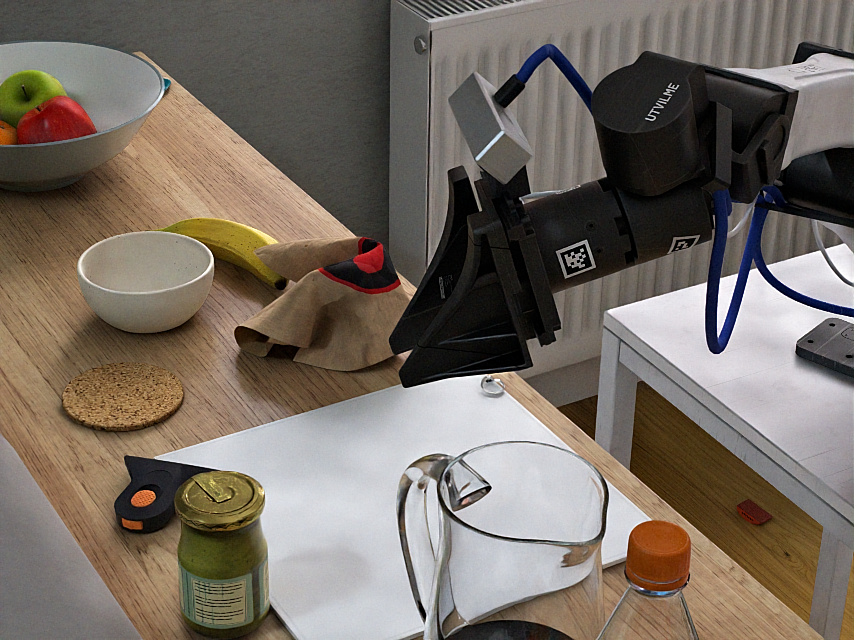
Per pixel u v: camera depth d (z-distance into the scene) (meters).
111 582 1.346
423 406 1.545
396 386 1.571
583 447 1.505
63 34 2.307
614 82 1.074
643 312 1.773
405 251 2.636
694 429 2.979
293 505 1.423
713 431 1.662
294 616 1.309
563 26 2.534
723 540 2.728
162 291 1.603
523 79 1.086
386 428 1.516
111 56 1.982
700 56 2.692
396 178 2.605
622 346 1.763
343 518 1.410
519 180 1.092
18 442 1.498
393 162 2.601
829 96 1.240
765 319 1.766
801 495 1.568
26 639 1.149
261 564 1.272
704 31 2.672
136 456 1.484
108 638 1.159
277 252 1.673
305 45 2.493
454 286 1.157
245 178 1.920
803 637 1.306
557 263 1.105
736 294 1.322
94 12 2.315
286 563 1.361
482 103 1.079
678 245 1.117
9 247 1.782
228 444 1.493
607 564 1.368
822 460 1.564
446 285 1.156
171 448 1.494
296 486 1.444
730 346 1.722
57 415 1.533
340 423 1.521
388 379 1.589
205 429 1.519
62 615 1.172
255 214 1.850
